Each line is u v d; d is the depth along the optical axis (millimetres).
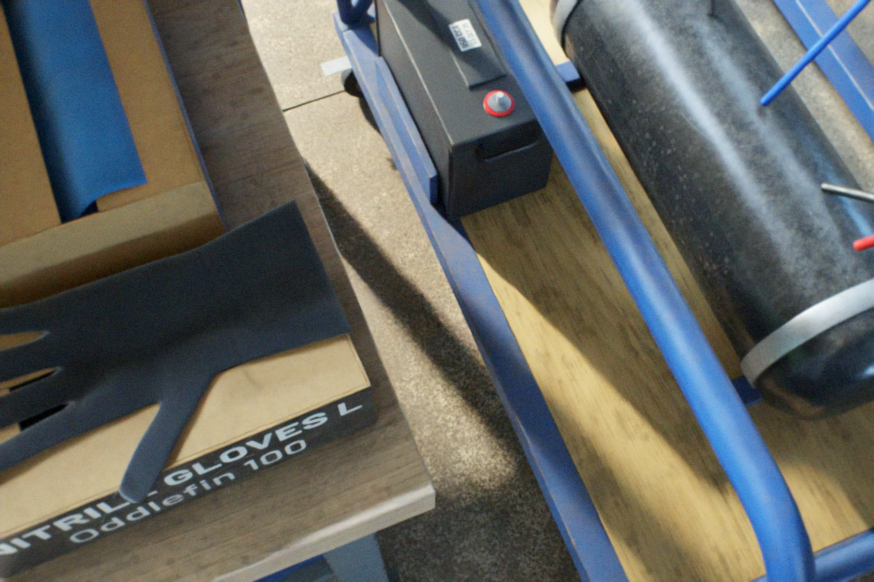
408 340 1606
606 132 1568
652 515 1309
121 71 588
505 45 668
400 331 1613
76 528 546
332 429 586
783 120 1253
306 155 1755
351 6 1624
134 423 537
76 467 526
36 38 604
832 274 1162
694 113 1277
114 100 578
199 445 532
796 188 1208
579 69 1458
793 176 1215
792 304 1176
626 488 1324
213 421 538
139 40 598
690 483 1328
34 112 595
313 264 575
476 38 1364
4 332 553
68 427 529
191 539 580
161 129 571
